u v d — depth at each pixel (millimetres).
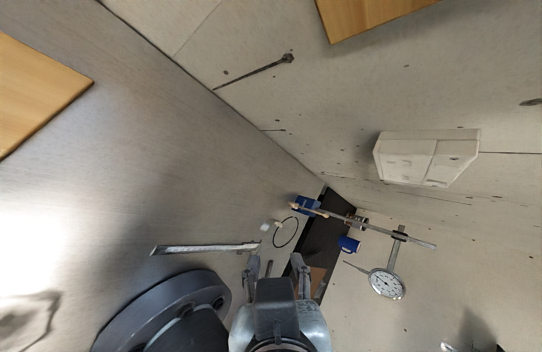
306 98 181
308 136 273
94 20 141
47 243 148
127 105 168
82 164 154
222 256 303
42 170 138
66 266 160
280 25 115
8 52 111
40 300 152
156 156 195
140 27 160
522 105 113
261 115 255
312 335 82
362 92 148
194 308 214
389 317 734
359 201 779
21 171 131
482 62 97
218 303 243
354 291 845
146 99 178
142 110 177
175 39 160
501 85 106
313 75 147
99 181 164
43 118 126
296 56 134
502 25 80
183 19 135
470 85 112
